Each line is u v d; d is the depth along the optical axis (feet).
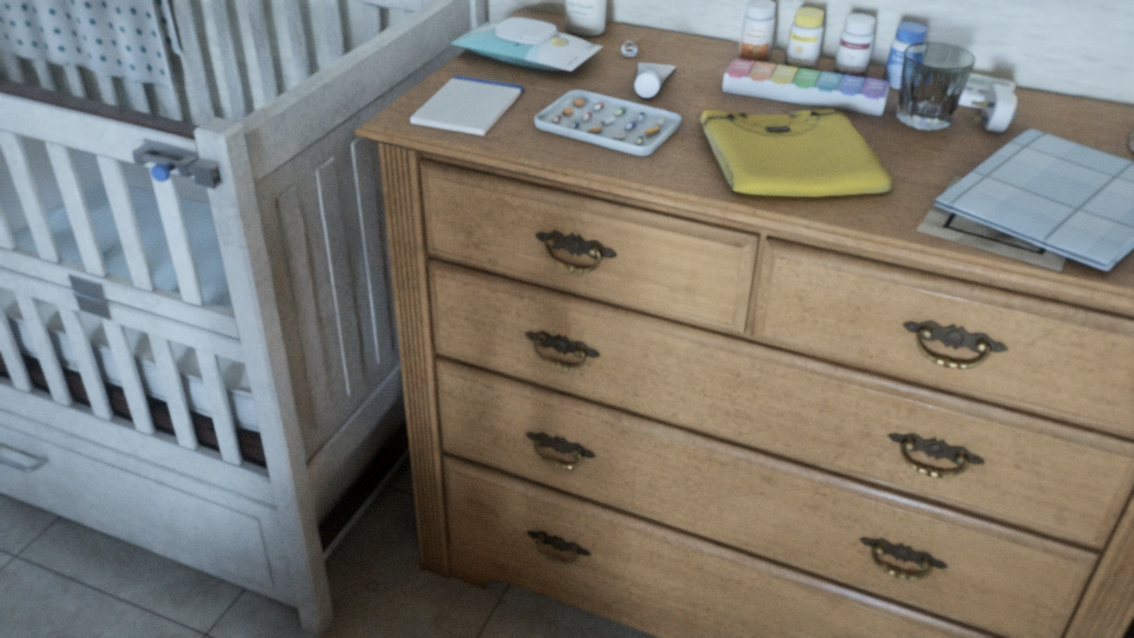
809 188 3.943
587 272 4.356
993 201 3.840
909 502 4.425
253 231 4.283
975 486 4.216
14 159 4.628
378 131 4.413
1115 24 4.583
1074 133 4.444
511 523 5.593
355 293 5.283
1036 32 4.726
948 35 4.884
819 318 4.076
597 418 4.886
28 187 4.699
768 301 4.129
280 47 6.559
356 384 5.514
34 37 7.145
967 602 4.575
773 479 4.643
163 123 4.136
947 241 3.720
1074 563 4.227
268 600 6.005
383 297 5.549
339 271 5.067
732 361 4.369
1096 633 4.396
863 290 3.927
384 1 5.842
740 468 4.688
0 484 6.445
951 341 3.877
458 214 4.540
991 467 4.134
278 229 4.530
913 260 3.722
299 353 4.937
